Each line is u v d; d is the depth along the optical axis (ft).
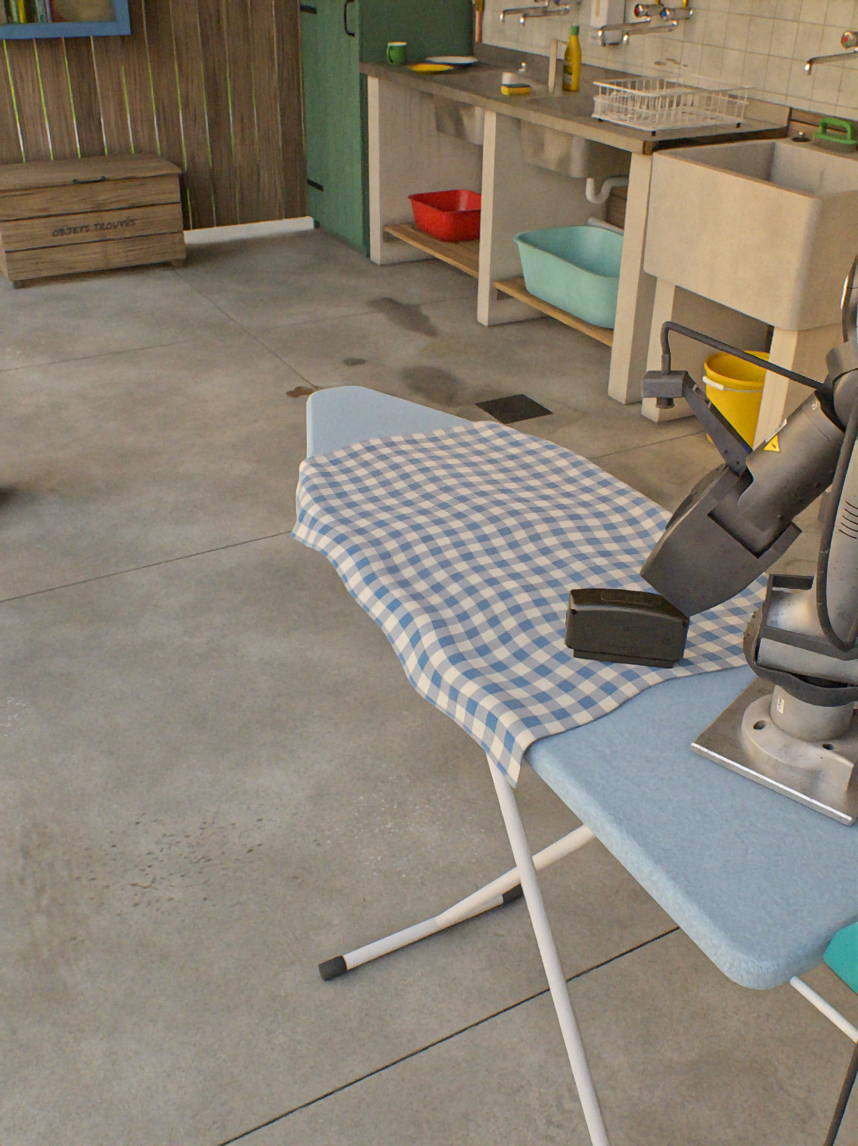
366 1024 5.751
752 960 2.577
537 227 14.709
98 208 16.186
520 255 14.229
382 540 4.207
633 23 13.182
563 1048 5.646
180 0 16.749
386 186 16.891
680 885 2.762
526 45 15.775
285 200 18.963
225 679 8.249
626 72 14.091
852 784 3.039
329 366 13.718
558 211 14.752
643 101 13.431
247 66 17.655
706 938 2.659
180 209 16.762
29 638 8.667
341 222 18.138
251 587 9.343
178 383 13.182
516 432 5.022
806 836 2.912
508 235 14.550
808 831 2.927
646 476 11.230
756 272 10.261
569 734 3.253
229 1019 5.766
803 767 3.051
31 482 10.939
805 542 10.120
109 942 6.177
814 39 11.483
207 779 7.319
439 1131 5.259
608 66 14.362
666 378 3.139
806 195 9.564
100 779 7.306
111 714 7.882
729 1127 5.295
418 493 4.541
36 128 16.603
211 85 17.525
